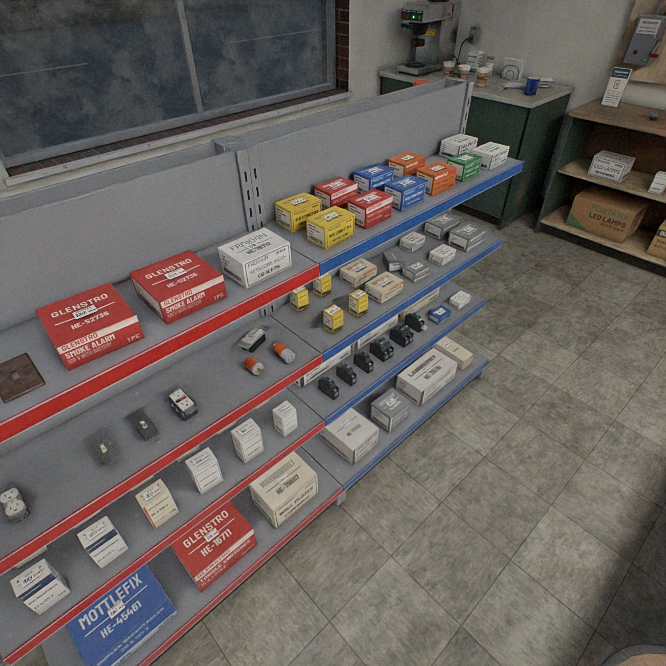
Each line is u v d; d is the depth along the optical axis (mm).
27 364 867
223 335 1404
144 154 2680
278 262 1090
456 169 1441
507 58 3289
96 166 2533
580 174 3067
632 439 2022
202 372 1290
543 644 1440
